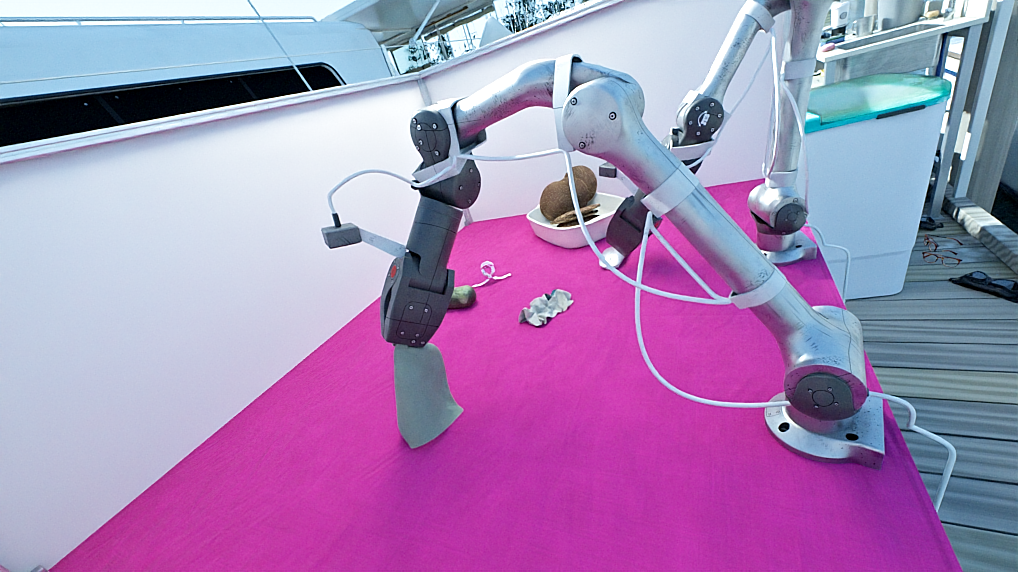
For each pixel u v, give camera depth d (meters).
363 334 1.041
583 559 0.420
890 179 1.469
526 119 1.369
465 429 0.635
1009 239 1.674
